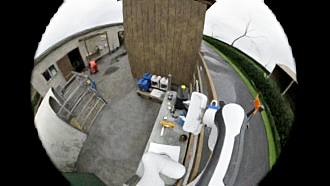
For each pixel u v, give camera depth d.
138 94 2.003
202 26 1.005
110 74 2.810
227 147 0.070
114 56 4.600
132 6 0.882
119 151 0.975
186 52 1.549
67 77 2.063
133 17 1.120
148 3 0.830
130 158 0.917
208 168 0.057
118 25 5.057
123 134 1.259
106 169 0.583
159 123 0.797
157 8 0.919
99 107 1.635
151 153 0.302
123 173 0.640
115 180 0.458
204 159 0.895
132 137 1.245
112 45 5.712
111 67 3.292
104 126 1.293
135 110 1.707
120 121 1.462
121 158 0.875
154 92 1.936
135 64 2.180
